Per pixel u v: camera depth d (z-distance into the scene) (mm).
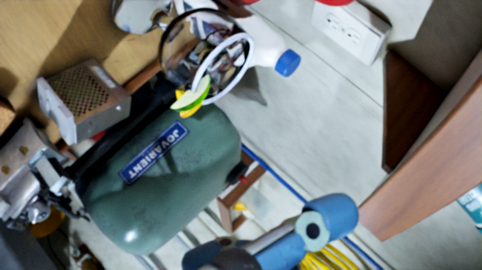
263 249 123
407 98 527
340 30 581
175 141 827
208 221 2292
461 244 754
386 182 409
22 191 502
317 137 967
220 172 893
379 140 764
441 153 301
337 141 903
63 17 461
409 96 528
